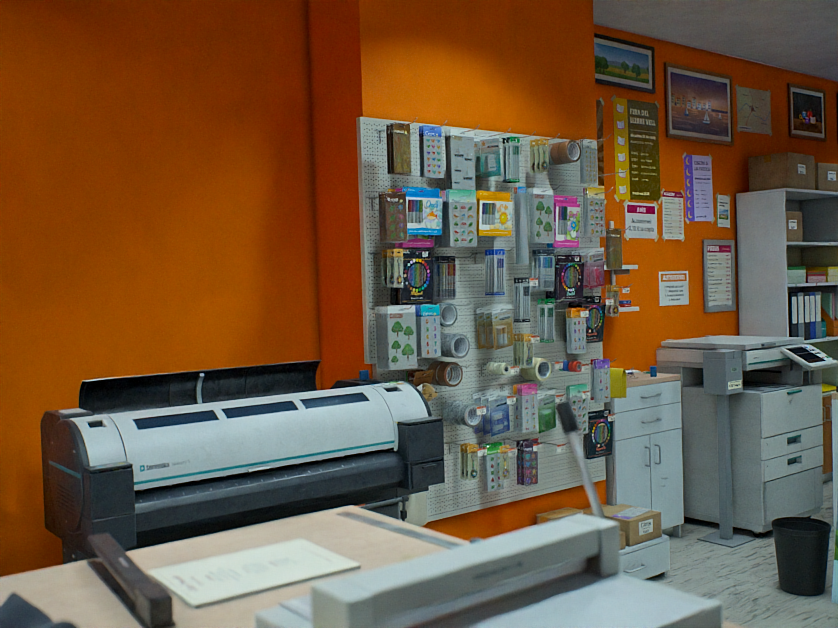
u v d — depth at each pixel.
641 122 5.392
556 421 4.323
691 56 5.704
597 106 5.147
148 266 3.522
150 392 3.234
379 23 3.713
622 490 4.596
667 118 5.524
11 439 3.210
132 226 3.482
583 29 4.483
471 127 4.026
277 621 1.164
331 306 3.909
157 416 2.801
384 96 3.730
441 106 3.918
